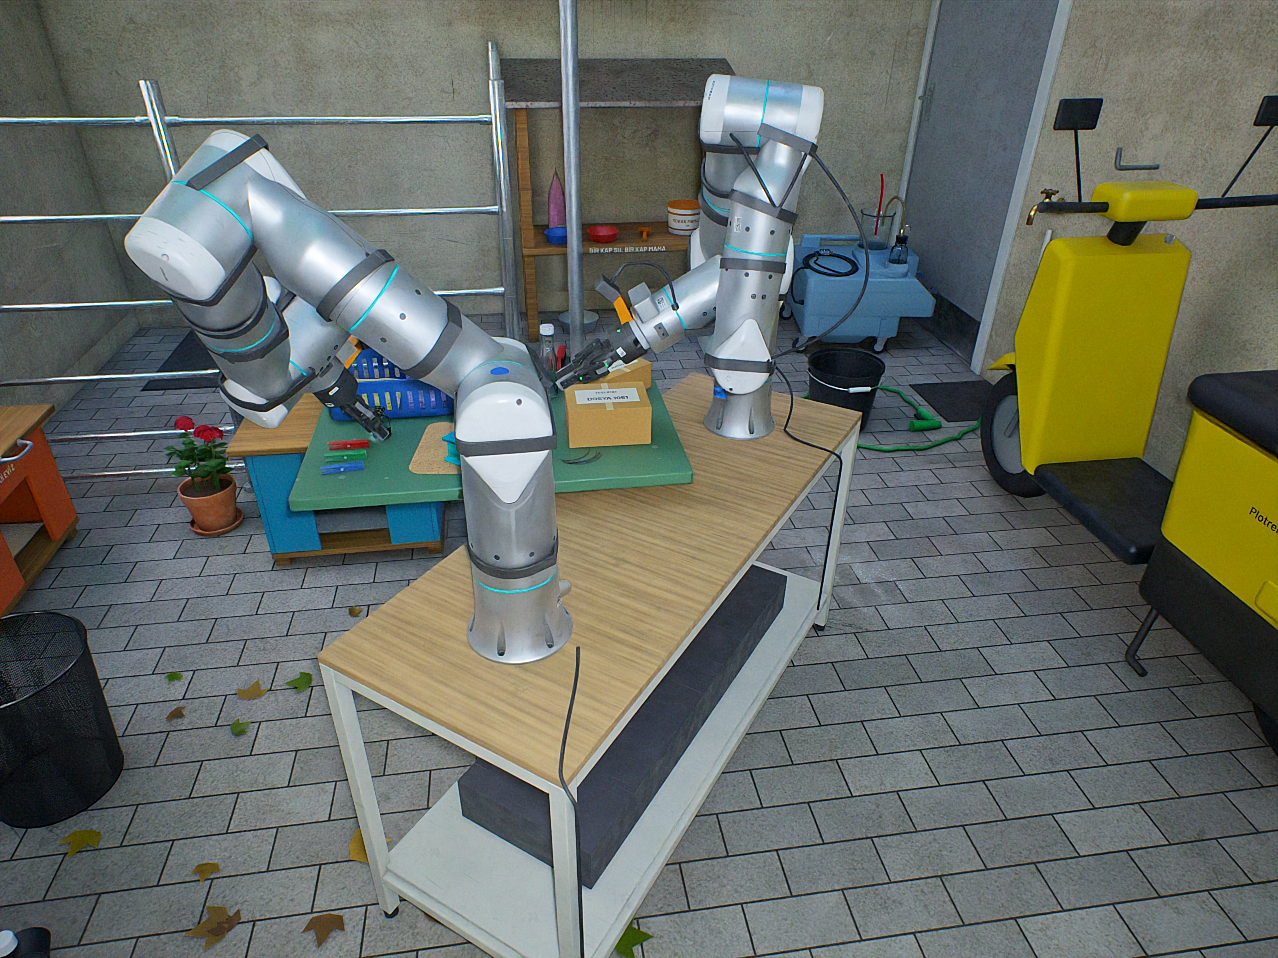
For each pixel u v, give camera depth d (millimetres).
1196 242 2508
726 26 3797
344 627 2232
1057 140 3094
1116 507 2228
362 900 1577
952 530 2659
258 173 943
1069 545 2595
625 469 1541
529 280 3832
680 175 4107
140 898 1577
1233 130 2359
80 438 2652
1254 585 1760
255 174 940
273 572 2434
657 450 1604
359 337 1028
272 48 3577
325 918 1543
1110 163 2836
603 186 4078
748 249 1324
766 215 1296
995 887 1614
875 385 3117
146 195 3797
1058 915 1568
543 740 1082
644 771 1530
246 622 2246
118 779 1808
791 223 1321
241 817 1729
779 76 3941
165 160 2273
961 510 2760
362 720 1955
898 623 2271
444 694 1150
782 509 1561
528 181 3607
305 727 1936
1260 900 1600
